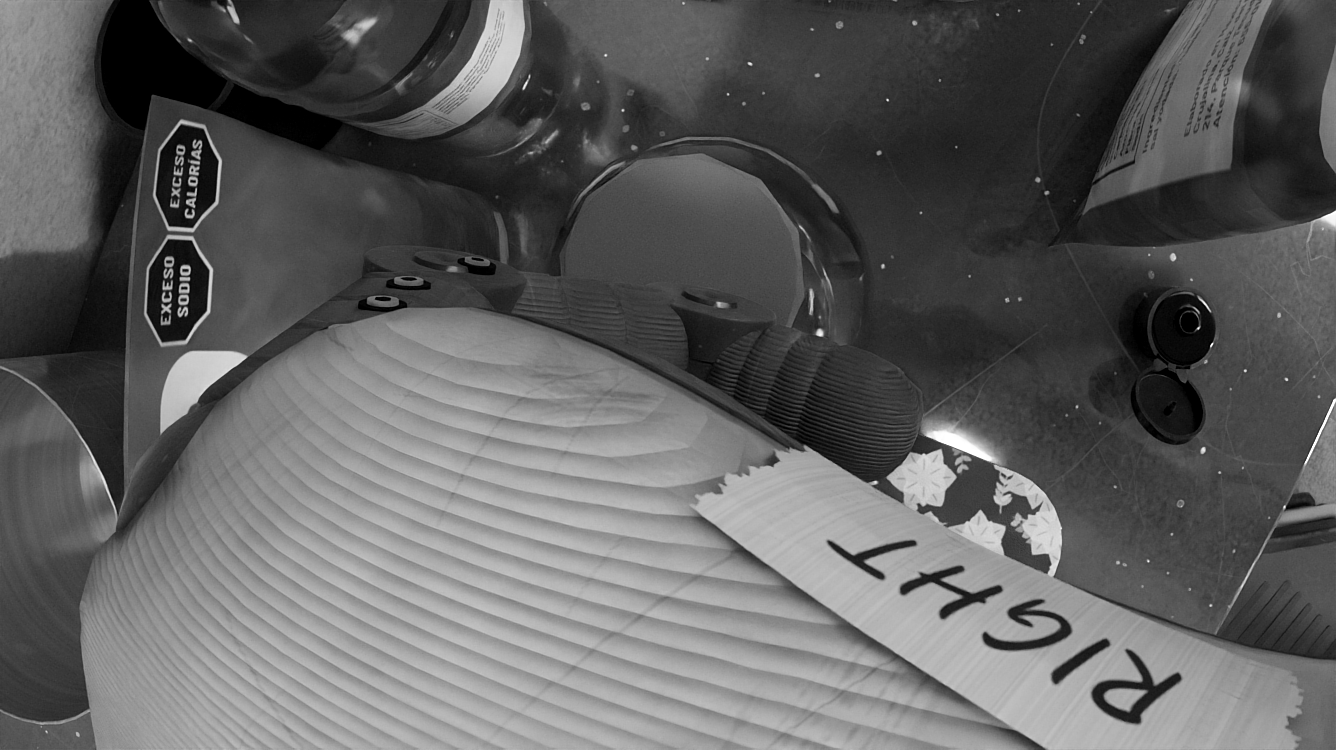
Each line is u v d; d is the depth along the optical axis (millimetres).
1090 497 344
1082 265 339
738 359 100
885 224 348
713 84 352
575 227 140
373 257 91
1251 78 166
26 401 346
